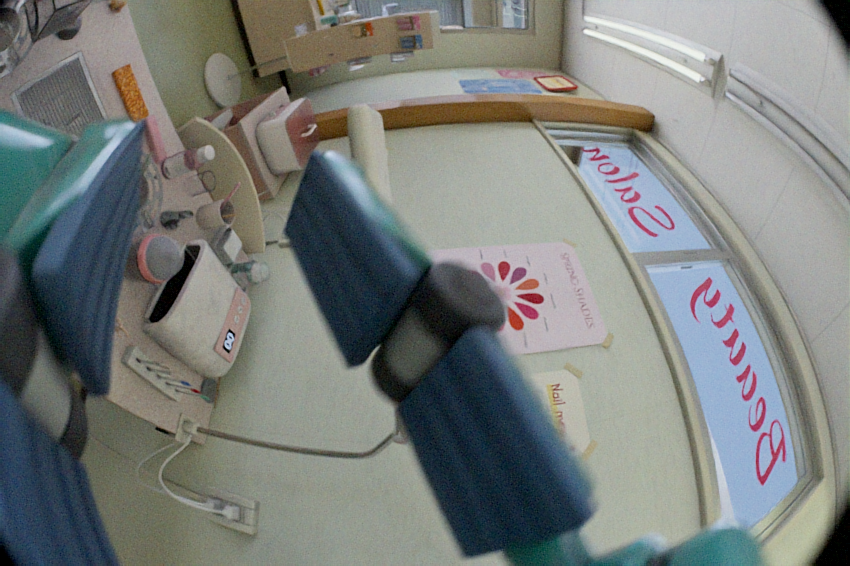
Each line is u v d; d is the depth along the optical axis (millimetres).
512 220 815
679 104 890
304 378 584
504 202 870
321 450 414
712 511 241
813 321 323
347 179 58
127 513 343
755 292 539
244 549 348
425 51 2047
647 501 325
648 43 893
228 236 627
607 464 394
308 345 635
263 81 1895
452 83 1778
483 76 1867
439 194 928
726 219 725
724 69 533
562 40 1832
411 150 1147
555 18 1698
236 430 513
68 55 147
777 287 495
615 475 377
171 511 376
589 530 326
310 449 416
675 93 890
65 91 172
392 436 375
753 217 609
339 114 1271
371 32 1185
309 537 375
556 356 550
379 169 226
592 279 654
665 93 961
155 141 387
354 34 1183
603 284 640
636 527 301
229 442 495
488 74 1905
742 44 378
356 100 1737
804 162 297
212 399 535
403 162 1088
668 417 413
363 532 382
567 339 566
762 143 480
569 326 584
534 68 2054
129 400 327
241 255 731
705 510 252
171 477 430
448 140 1174
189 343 435
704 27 522
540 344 570
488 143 1128
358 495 427
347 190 55
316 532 382
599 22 1191
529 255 723
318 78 2201
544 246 736
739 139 594
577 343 556
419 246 51
